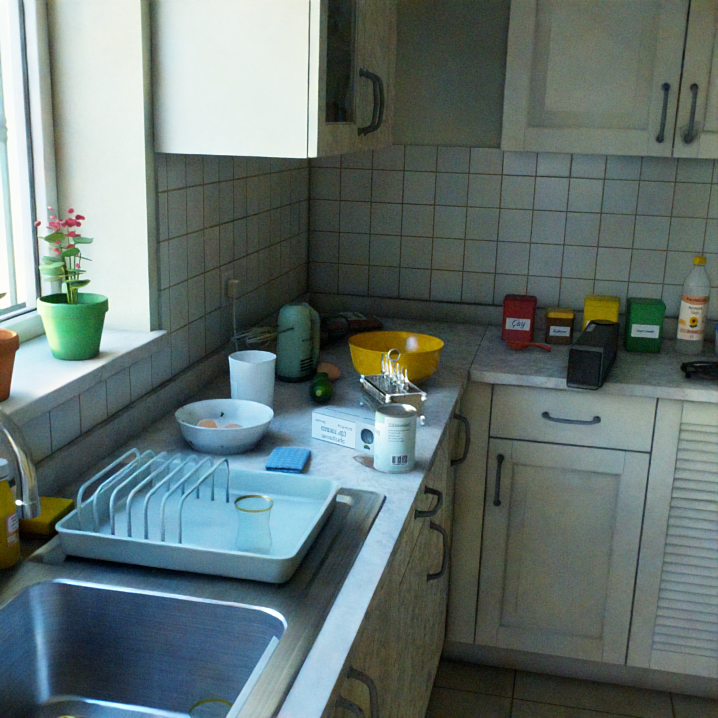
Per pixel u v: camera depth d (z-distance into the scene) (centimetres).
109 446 175.9
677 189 276.7
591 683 267.1
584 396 240.8
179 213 201.8
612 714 253.4
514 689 263.3
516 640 262.5
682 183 276.0
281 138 182.0
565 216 285.5
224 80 181.5
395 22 245.6
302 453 176.1
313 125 180.2
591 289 289.4
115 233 190.3
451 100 284.9
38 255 190.2
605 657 258.0
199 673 127.1
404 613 181.0
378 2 223.9
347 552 139.4
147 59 182.3
